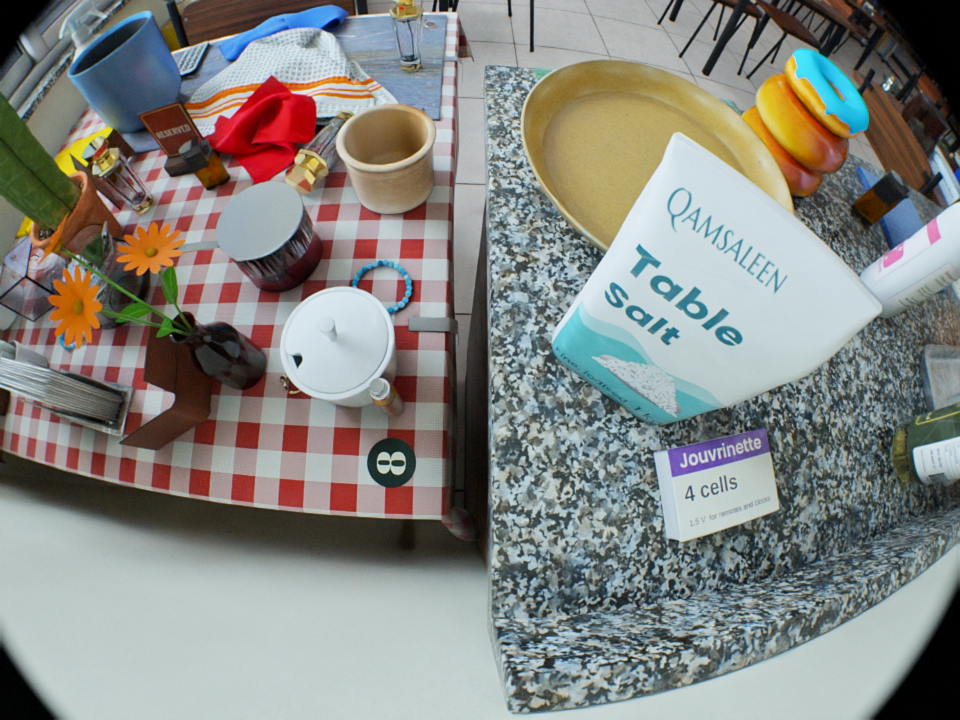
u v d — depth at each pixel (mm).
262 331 372
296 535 532
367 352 293
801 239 95
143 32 335
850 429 228
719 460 203
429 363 367
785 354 109
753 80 1781
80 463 317
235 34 604
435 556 453
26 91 378
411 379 362
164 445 330
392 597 280
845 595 129
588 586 197
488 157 288
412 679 150
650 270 123
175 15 522
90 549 240
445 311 384
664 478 208
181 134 390
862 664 82
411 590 303
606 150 283
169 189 429
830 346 99
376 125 392
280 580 293
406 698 132
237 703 106
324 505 324
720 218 104
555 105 293
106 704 70
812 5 1057
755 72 1825
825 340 99
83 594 151
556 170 275
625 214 266
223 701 104
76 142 470
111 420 323
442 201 425
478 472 501
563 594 195
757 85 1766
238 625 184
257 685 123
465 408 1074
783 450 223
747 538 205
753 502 196
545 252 260
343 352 290
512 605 193
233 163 442
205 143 369
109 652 106
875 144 696
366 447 342
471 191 1348
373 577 338
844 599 128
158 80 408
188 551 331
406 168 357
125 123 419
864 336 254
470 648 189
